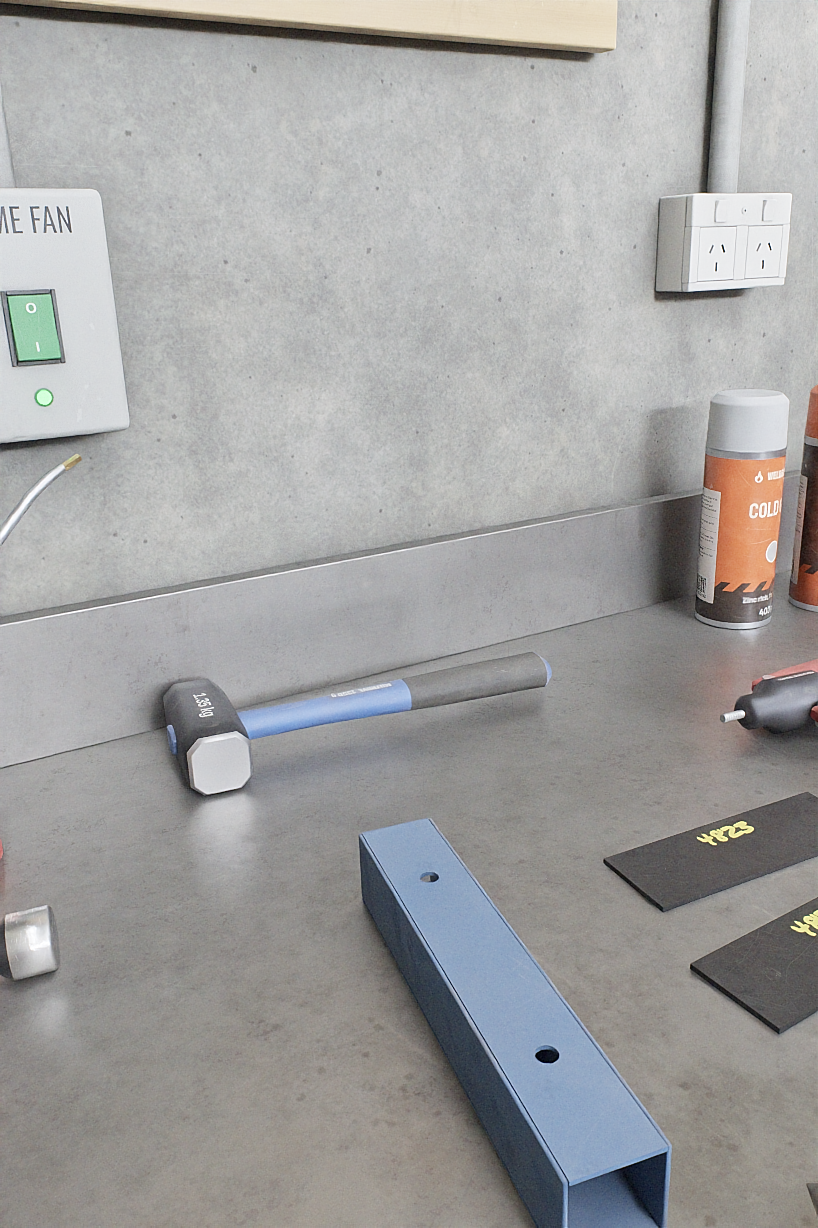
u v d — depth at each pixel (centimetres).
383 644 80.7
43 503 66.9
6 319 57.5
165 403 69.1
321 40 67.8
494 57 74.3
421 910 44.9
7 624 65.5
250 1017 44.6
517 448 85.0
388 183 72.9
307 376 73.8
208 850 57.4
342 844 57.5
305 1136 38.4
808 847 55.2
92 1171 37.3
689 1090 39.9
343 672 79.5
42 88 60.4
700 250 83.8
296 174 69.4
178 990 46.4
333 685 79.3
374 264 74.0
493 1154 37.4
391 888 46.6
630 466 91.9
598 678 78.8
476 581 83.6
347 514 78.5
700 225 83.1
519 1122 34.6
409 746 68.9
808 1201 35.2
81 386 60.8
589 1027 43.3
